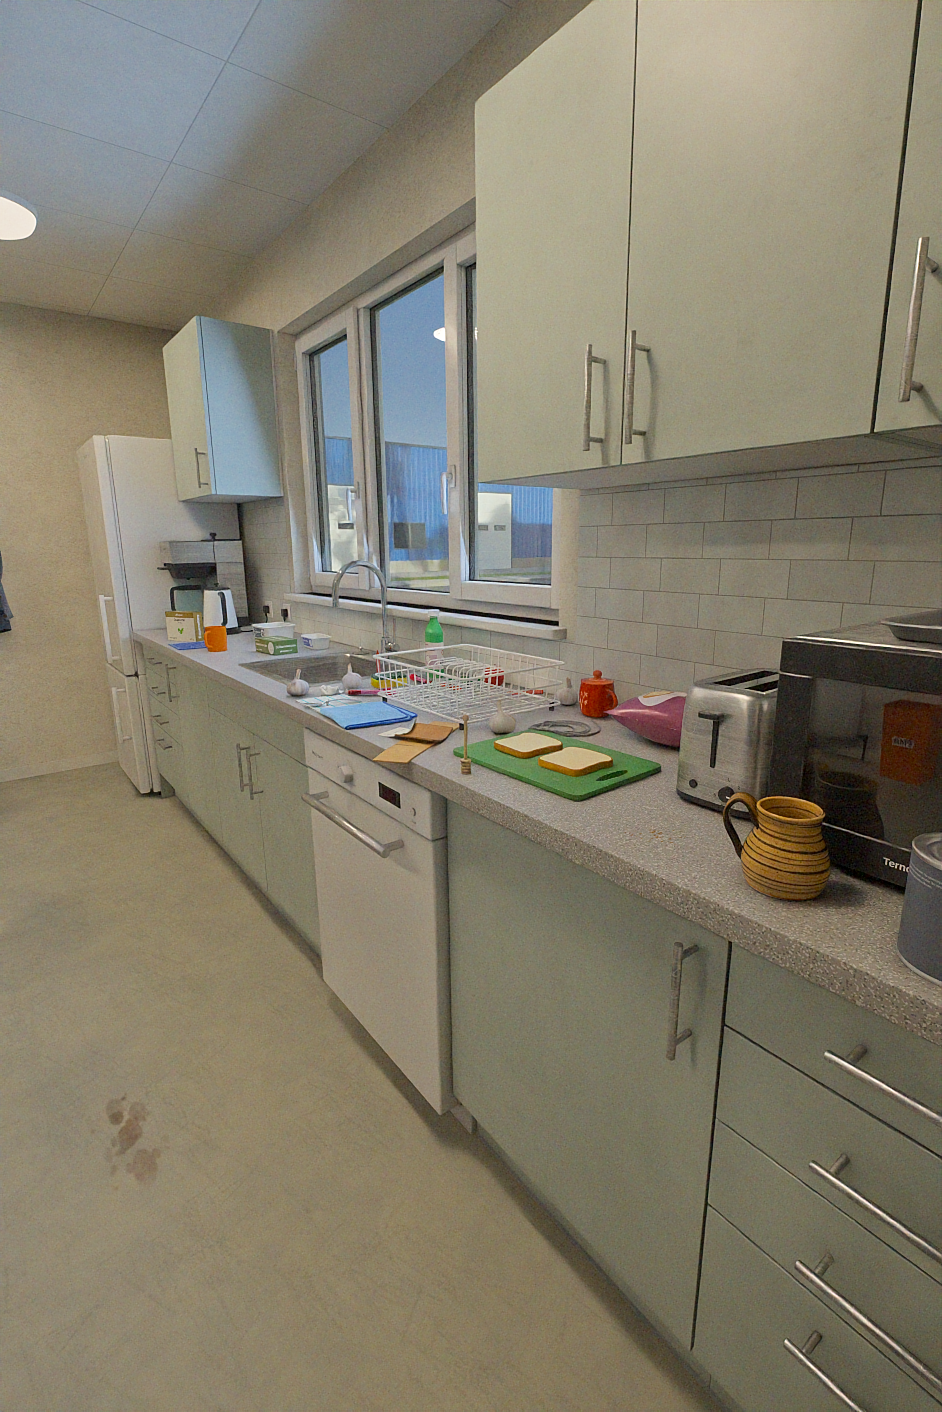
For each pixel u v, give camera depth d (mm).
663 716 1308
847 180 801
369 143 2131
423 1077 1465
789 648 831
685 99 946
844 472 1155
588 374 1109
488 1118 1326
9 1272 1219
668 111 970
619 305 1089
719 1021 835
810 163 830
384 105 1946
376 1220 1314
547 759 1206
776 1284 824
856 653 768
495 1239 1276
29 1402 1029
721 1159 865
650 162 1005
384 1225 1304
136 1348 1101
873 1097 691
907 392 750
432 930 1332
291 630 2920
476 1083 1343
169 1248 1262
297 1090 1634
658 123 985
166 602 3415
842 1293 752
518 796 1095
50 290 3310
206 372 2808
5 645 3725
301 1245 1267
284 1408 1023
